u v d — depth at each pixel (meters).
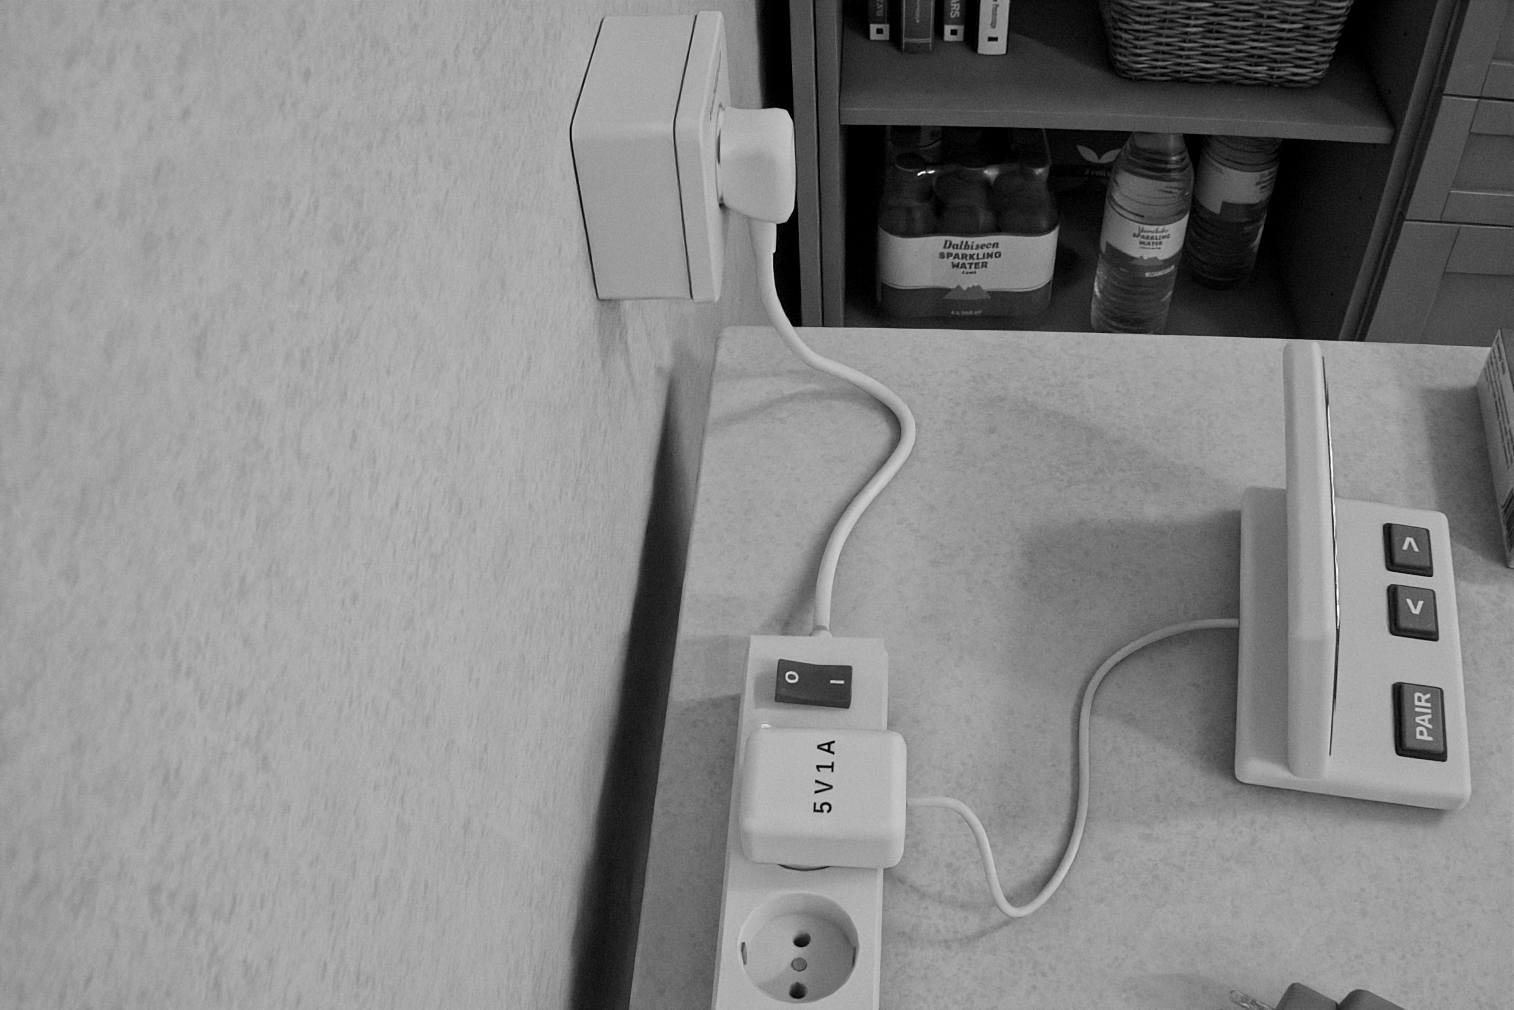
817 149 1.277
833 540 0.610
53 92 0.169
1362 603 0.556
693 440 0.829
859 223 1.695
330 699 0.275
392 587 0.312
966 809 0.468
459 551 0.364
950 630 0.585
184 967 0.209
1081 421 0.658
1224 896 0.497
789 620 0.593
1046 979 0.482
